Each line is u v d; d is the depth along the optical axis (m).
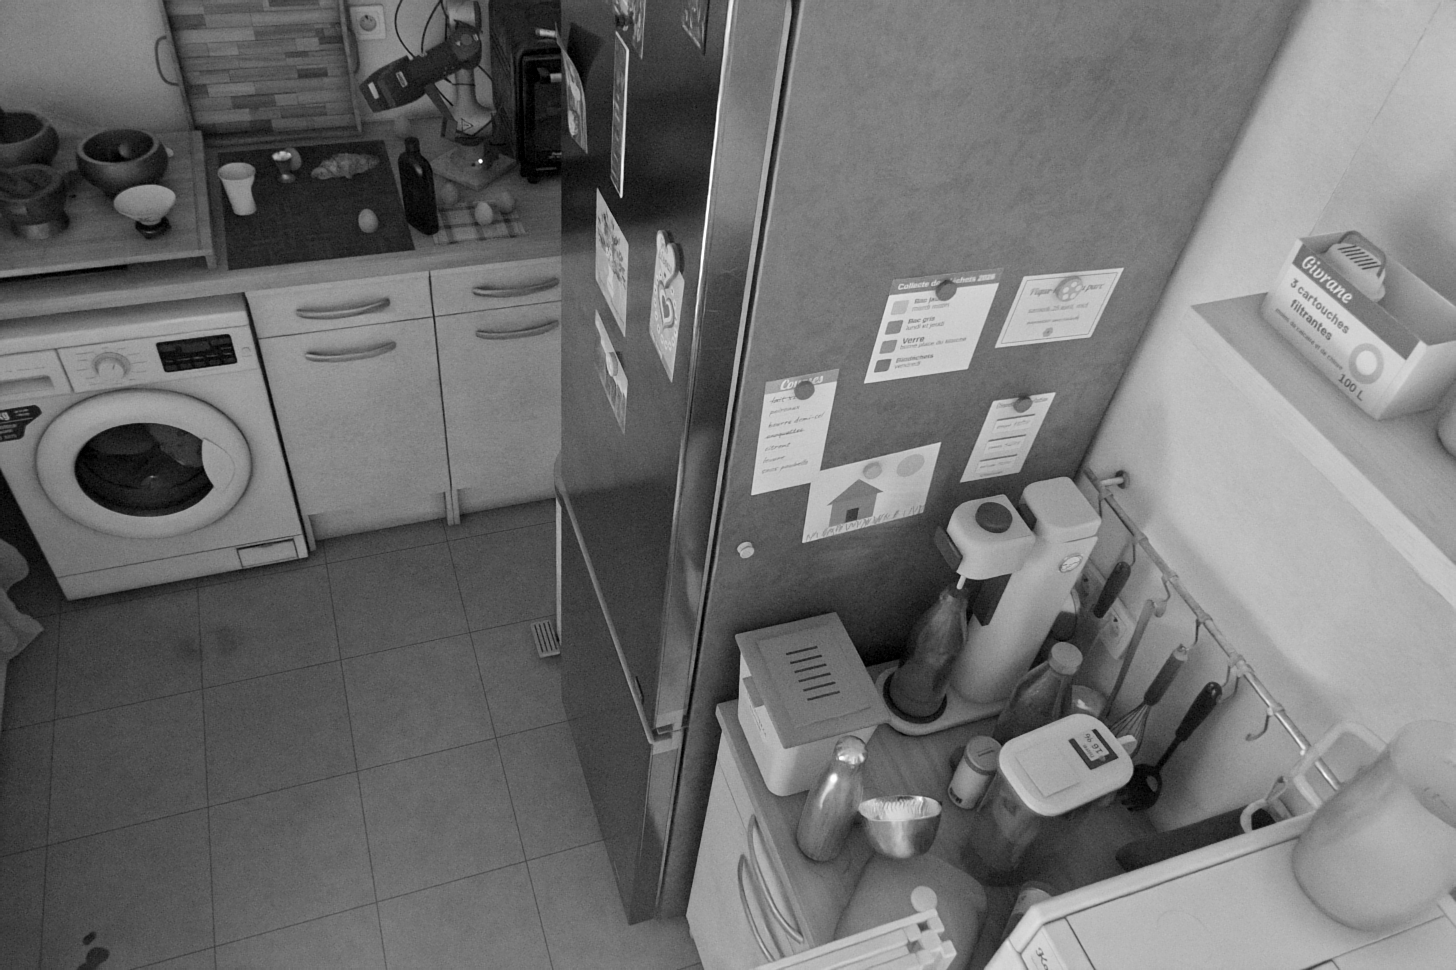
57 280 2.278
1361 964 1.046
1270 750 1.400
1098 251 1.315
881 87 1.052
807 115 1.047
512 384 2.815
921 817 1.430
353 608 2.903
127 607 2.841
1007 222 1.232
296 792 2.531
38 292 2.246
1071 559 1.503
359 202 2.573
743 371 1.267
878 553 1.623
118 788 2.499
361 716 2.683
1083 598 1.702
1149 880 1.085
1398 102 1.085
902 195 1.155
